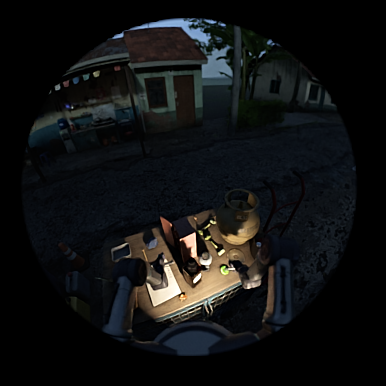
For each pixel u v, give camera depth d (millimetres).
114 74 4552
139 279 402
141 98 5316
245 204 870
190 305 695
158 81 5266
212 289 705
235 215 771
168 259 851
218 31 4127
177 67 5141
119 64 2880
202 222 1058
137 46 4520
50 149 4959
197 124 6713
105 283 741
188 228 732
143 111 5602
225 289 747
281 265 332
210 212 1132
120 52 4192
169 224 765
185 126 6644
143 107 5521
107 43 4800
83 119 4936
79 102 4591
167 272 781
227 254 854
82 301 1255
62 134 4704
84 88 4419
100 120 4893
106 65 2791
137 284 390
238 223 783
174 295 685
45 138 4679
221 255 852
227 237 844
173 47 4817
